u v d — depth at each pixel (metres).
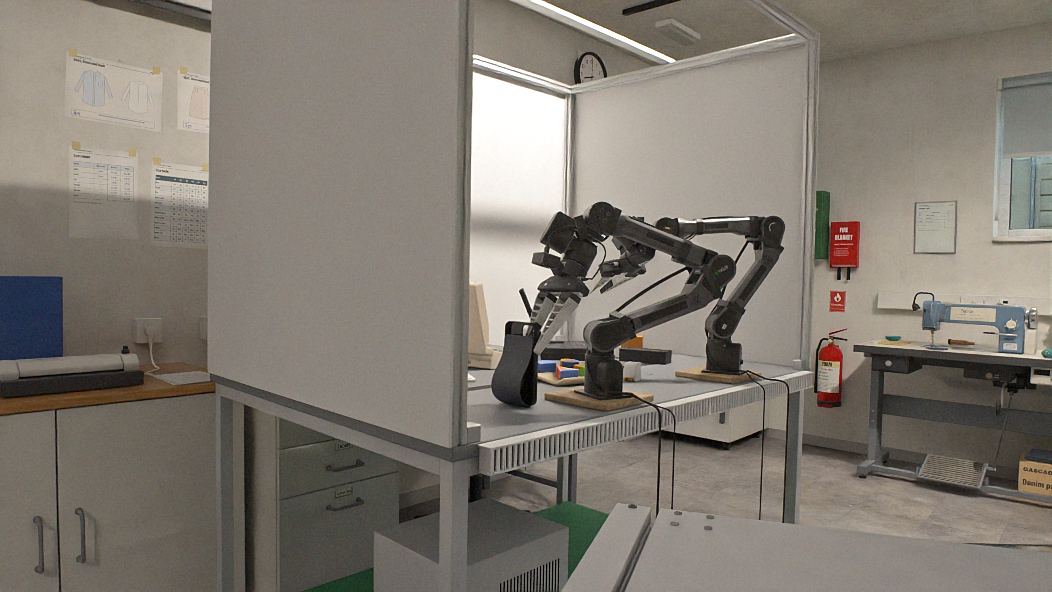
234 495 2.029
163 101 2.323
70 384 1.754
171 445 1.888
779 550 0.645
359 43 1.170
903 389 4.124
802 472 3.861
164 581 1.882
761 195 2.085
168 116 2.337
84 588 1.731
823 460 4.124
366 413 1.164
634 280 2.425
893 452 4.160
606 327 1.368
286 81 1.365
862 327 4.286
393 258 1.101
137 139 2.266
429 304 1.035
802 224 1.965
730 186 2.158
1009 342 3.403
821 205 4.317
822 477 3.766
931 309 3.622
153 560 1.859
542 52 3.783
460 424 1.024
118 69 2.211
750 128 2.107
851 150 4.316
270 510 2.036
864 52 4.223
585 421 1.224
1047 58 3.600
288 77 1.359
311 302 1.297
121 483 1.793
